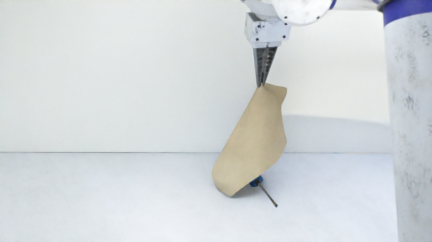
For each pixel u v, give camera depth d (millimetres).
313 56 2106
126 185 2000
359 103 2171
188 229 1858
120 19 2007
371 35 2105
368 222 1935
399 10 1069
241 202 1971
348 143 2210
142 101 2092
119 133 2116
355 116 2183
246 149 1941
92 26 2004
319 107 2161
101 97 2074
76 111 2079
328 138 2197
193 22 2033
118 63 2047
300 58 2103
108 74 2054
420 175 1034
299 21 1631
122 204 1927
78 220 1858
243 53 2079
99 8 1990
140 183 2012
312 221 1922
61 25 1993
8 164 2045
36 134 2088
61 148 2111
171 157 2132
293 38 2081
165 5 2008
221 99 2117
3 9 1962
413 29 1053
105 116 2094
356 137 2207
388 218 1956
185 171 2076
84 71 2043
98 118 2093
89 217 1871
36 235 1798
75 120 2088
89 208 1903
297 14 1622
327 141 2200
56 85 2047
